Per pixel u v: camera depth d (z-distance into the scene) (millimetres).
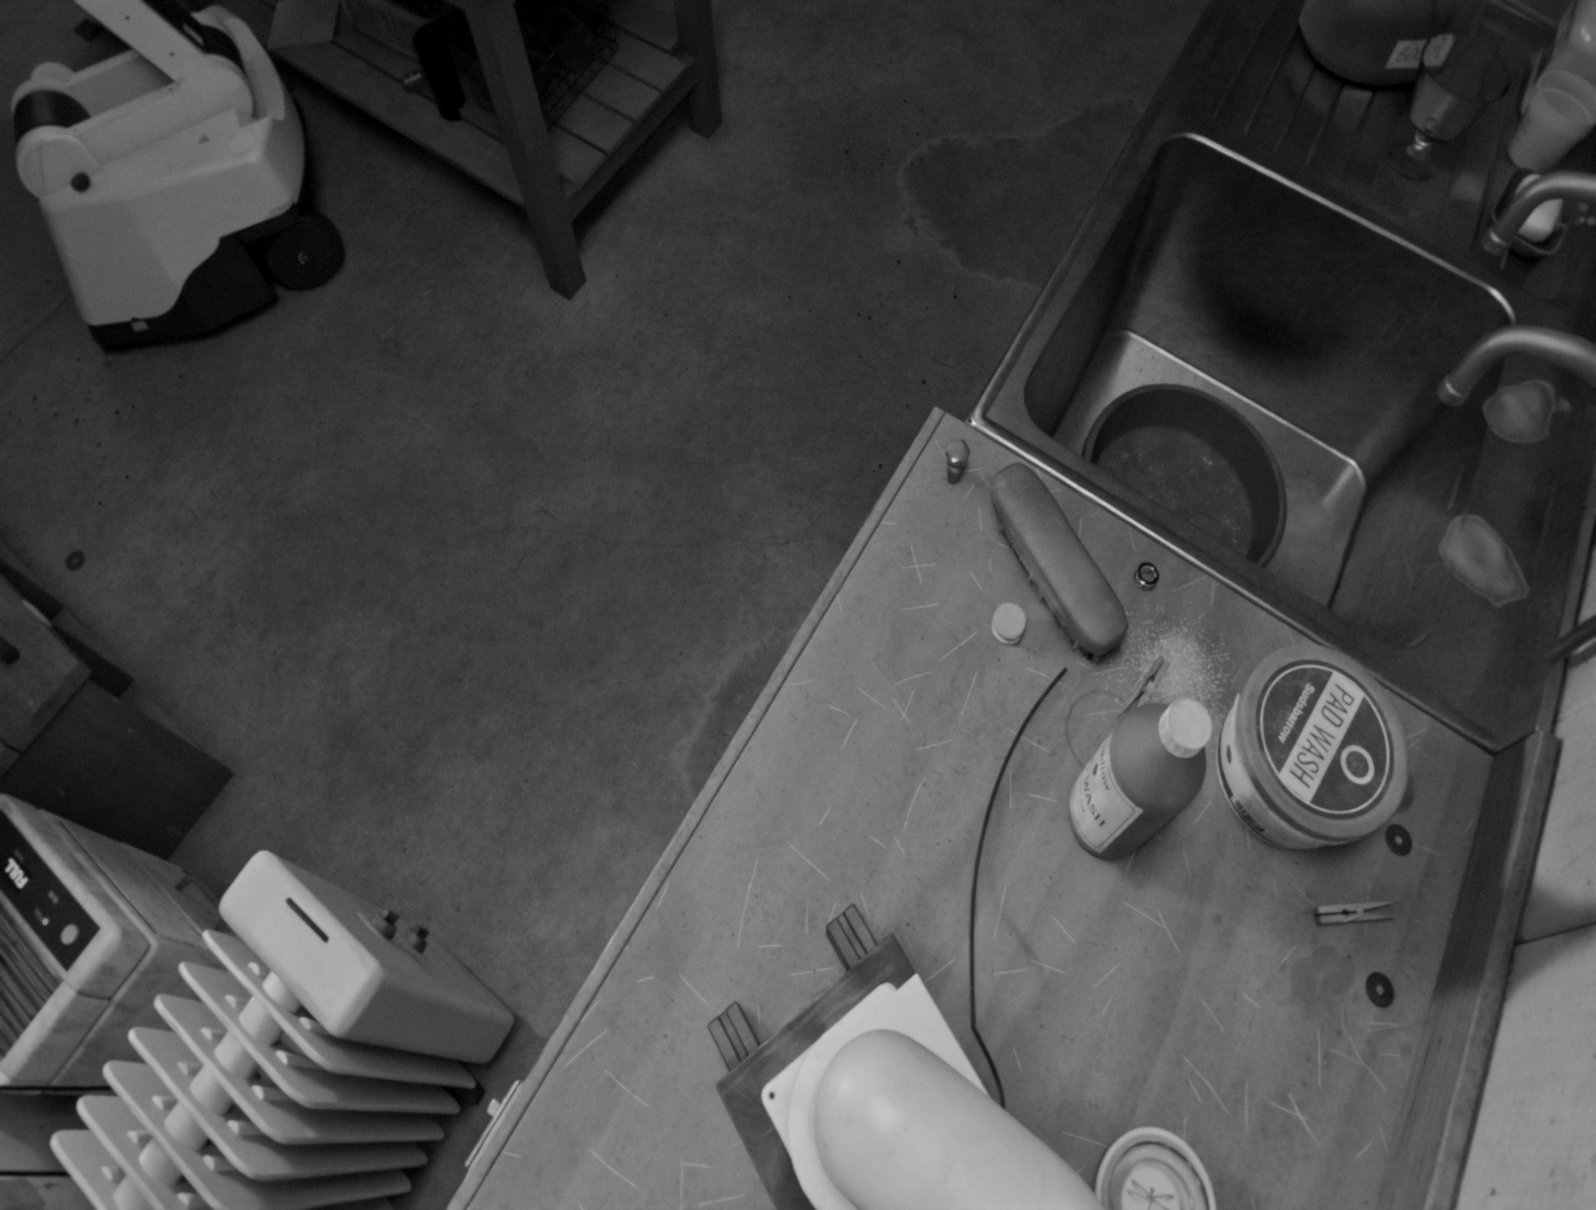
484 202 2389
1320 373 1305
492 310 2240
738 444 2077
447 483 2041
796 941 784
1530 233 1094
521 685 1848
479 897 1681
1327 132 1201
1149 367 1438
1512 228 882
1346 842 746
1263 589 922
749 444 2077
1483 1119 655
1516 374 1031
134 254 1984
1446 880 798
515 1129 726
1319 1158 712
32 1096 1244
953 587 918
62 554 1975
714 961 778
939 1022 655
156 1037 1063
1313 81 1243
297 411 2124
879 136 2476
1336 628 904
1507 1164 609
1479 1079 670
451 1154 1511
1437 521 1022
